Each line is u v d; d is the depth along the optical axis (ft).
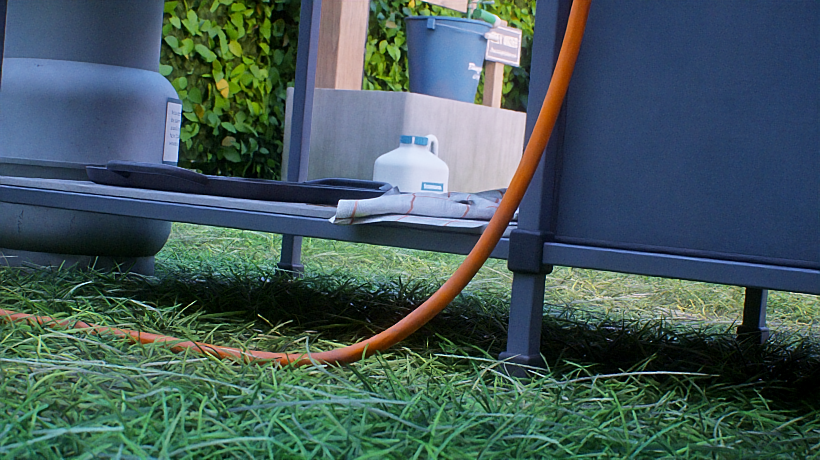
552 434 2.696
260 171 16.057
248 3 15.193
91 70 5.271
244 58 15.229
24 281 5.048
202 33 14.630
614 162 3.395
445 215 3.687
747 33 3.221
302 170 5.895
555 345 4.039
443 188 12.846
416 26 14.833
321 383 3.251
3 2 4.516
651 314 5.636
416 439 2.281
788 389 3.345
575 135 3.452
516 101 19.796
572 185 3.454
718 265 3.189
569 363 3.433
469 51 14.796
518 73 19.889
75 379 3.117
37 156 5.214
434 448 2.265
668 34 3.325
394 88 17.513
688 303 7.106
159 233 5.498
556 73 3.238
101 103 5.241
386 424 2.595
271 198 4.199
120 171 4.402
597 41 3.425
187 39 14.372
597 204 3.417
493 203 3.758
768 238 3.189
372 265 6.997
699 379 3.667
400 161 12.554
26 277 4.695
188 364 3.265
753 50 3.212
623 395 3.328
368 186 5.145
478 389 3.229
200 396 2.863
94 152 5.242
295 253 5.904
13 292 4.197
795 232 3.155
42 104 5.207
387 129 13.419
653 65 3.345
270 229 3.872
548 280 7.123
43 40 5.304
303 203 4.245
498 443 2.510
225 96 14.919
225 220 3.958
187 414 2.603
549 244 3.418
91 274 5.178
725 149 3.245
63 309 4.180
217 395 2.908
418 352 3.784
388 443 2.618
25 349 3.178
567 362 3.437
